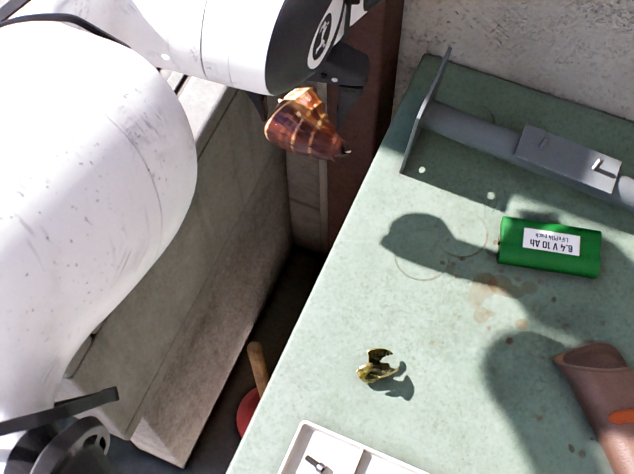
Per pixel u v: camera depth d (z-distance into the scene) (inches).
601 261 36.83
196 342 53.21
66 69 13.85
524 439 33.53
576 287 36.33
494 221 37.81
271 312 67.66
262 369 51.34
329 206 52.64
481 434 33.66
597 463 33.06
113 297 13.32
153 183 13.81
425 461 33.24
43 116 12.64
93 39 15.67
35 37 15.67
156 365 43.55
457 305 36.09
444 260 37.03
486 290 36.36
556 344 35.23
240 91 40.55
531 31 38.04
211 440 63.27
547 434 33.60
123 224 13.00
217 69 22.18
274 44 21.25
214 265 46.89
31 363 11.80
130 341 38.77
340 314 36.03
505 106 40.50
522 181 38.68
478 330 35.57
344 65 29.10
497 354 35.09
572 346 35.17
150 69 15.25
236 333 62.13
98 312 13.03
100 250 12.52
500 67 40.94
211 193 41.93
